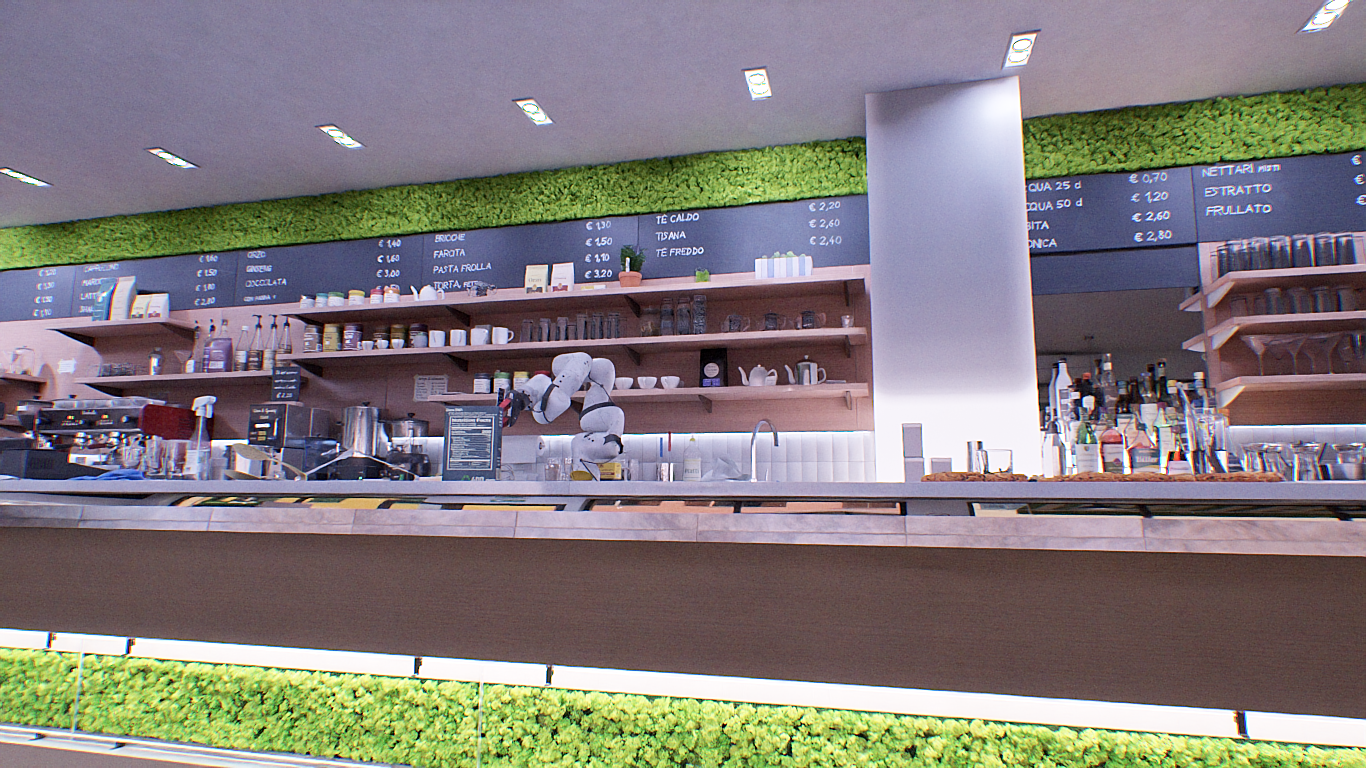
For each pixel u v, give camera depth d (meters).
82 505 1.730
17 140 4.071
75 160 4.311
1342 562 1.189
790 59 3.268
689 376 4.032
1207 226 3.509
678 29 3.064
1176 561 1.248
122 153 4.217
